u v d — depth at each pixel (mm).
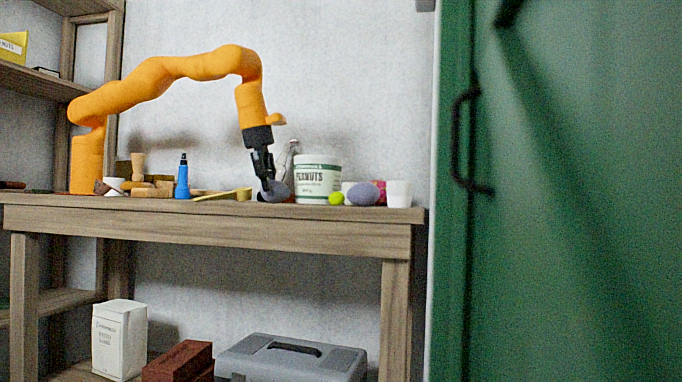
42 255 1405
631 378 119
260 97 838
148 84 908
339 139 1232
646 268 129
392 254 745
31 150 1354
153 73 915
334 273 1225
